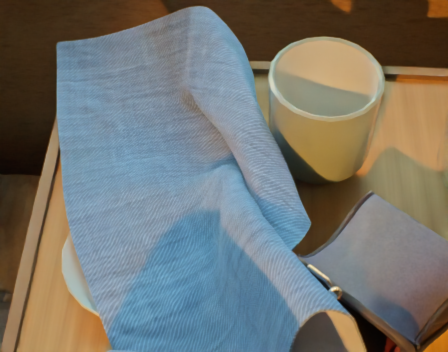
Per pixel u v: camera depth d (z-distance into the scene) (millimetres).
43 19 861
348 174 477
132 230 459
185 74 527
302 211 416
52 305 452
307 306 340
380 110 534
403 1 803
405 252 394
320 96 504
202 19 506
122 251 451
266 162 430
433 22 824
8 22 867
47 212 492
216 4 827
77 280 447
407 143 516
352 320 344
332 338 371
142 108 537
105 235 457
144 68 555
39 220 482
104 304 430
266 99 543
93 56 561
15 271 883
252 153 432
